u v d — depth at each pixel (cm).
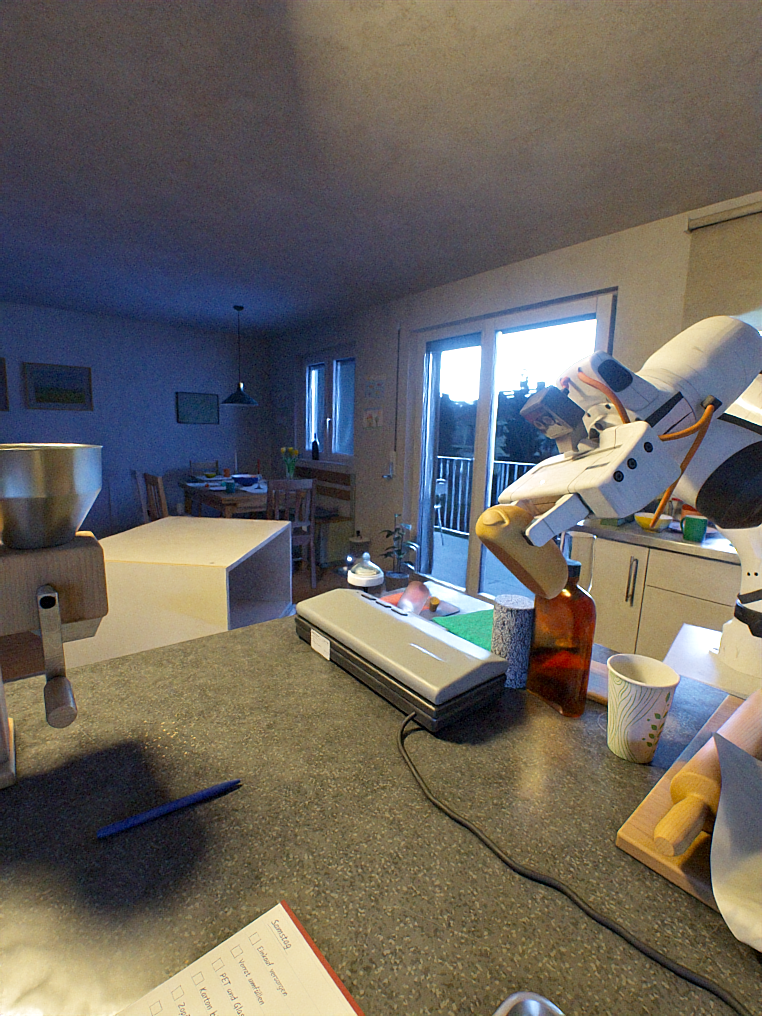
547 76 135.1
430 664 62.6
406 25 119.1
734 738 47.2
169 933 33.6
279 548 213.7
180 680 69.3
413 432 389.6
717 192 194.2
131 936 33.2
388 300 382.5
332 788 49.1
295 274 324.0
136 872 38.4
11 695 63.3
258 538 177.1
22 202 220.0
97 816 44.0
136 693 65.4
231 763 52.3
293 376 525.8
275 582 216.7
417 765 53.0
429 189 204.6
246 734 57.5
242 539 174.7
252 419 566.8
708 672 97.3
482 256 280.9
